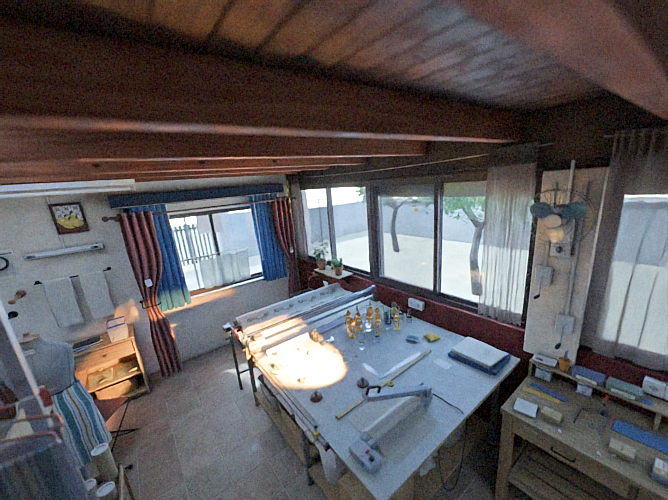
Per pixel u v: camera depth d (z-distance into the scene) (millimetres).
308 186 4114
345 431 1630
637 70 552
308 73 870
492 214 2072
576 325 1819
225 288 4133
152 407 3150
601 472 1443
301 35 646
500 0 285
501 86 1175
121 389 3251
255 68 770
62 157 1074
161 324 3499
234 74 740
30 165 1506
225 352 4104
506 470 1883
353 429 1638
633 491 1369
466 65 911
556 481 1834
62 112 561
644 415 1643
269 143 1557
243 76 754
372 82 999
